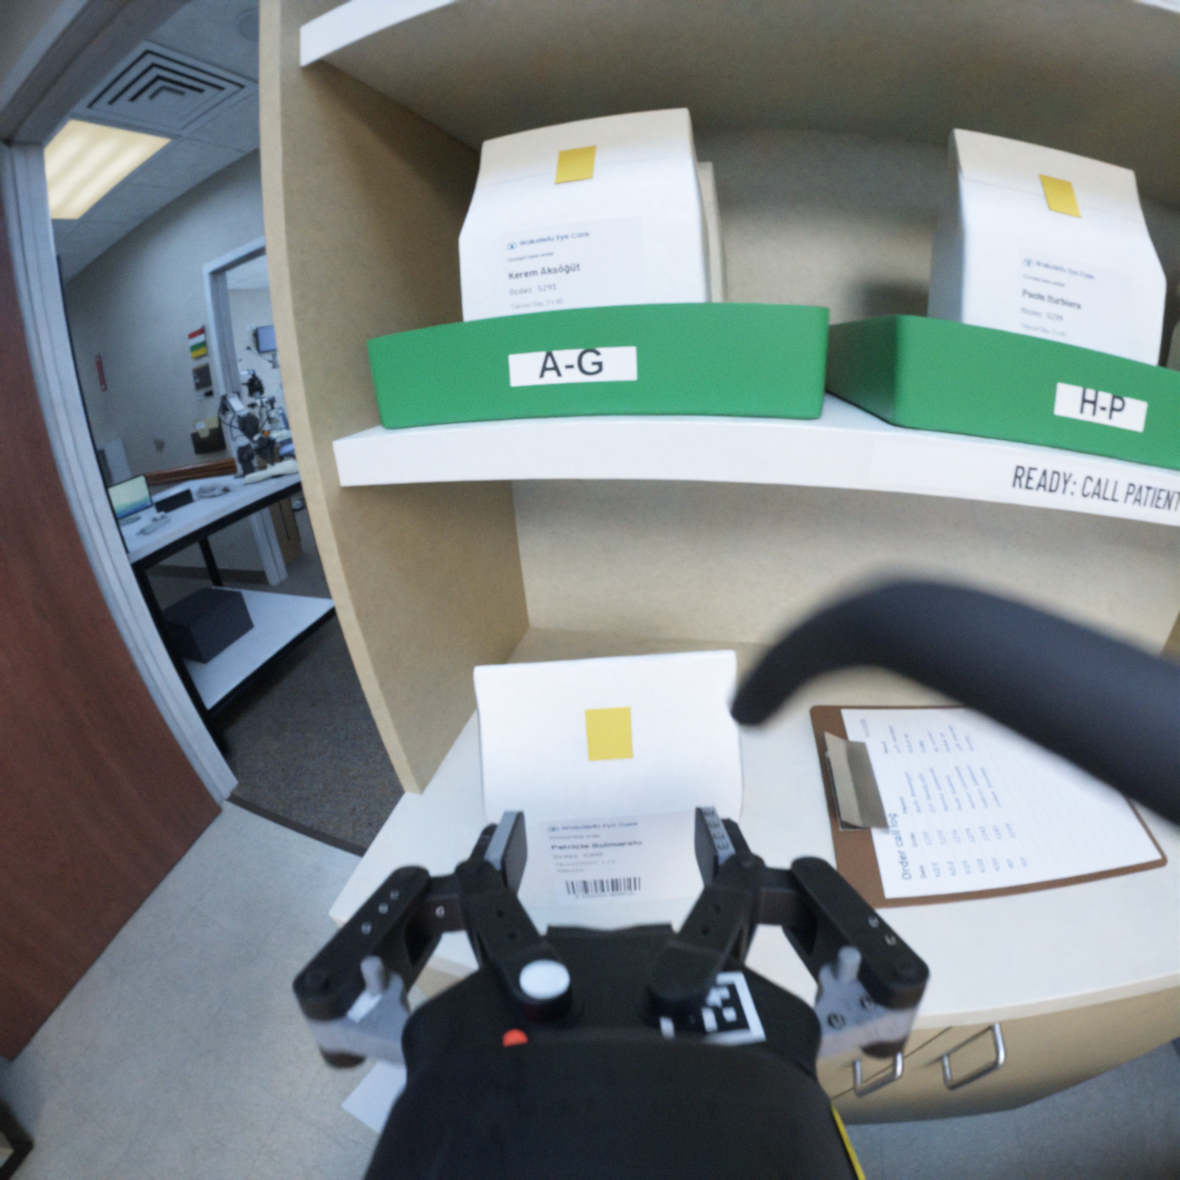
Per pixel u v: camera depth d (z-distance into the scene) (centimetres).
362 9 15.2
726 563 56.1
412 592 39.0
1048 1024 24.2
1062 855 27.5
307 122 19.4
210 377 238.5
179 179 166.9
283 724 177.1
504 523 56.1
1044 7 11.2
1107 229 17.0
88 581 90.6
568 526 58.1
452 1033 7.0
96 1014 63.5
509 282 26.2
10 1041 46.3
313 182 21.6
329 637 238.4
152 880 101.0
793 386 23.6
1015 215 18.6
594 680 25.5
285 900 108.5
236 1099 58.4
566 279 25.4
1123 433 19.4
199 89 105.4
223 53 92.2
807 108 29.5
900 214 35.5
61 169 107.8
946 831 32.5
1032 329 20.6
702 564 56.8
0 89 34.6
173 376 244.0
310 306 24.3
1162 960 17.6
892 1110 44.4
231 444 256.4
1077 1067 31.8
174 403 253.4
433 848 35.5
